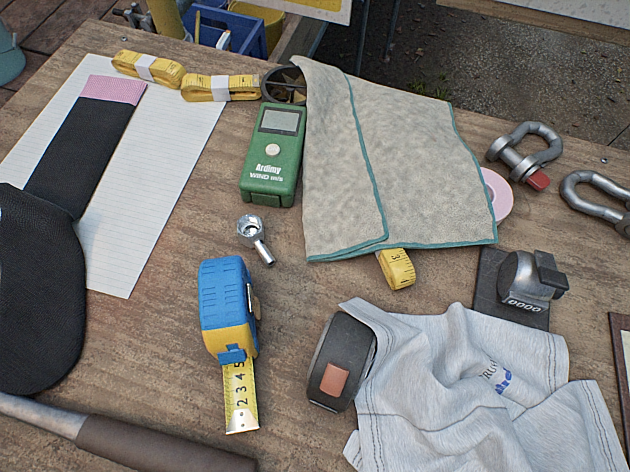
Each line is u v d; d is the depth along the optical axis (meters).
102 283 0.376
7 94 1.570
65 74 0.509
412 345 0.328
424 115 0.465
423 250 0.402
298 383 0.340
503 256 0.392
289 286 0.381
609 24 0.404
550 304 0.378
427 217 0.395
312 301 0.374
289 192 0.394
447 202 0.397
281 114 0.438
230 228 0.409
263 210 0.420
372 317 0.322
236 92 0.486
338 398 0.288
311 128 0.435
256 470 0.296
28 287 0.365
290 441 0.319
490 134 0.477
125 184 0.430
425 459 0.298
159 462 0.290
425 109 0.474
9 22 1.778
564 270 0.395
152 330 0.358
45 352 0.338
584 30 0.420
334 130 0.458
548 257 0.332
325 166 0.435
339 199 0.409
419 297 0.379
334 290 0.380
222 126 0.473
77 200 0.409
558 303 0.379
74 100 0.486
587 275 0.393
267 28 1.531
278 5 0.526
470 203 0.394
